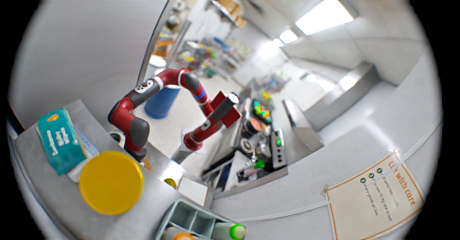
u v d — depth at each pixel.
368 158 0.249
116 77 0.495
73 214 0.124
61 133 0.153
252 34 4.591
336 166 0.344
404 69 0.354
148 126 0.435
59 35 0.134
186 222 0.292
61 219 0.090
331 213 0.245
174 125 2.108
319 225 0.247
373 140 0.262
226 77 5.207
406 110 0.170
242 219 0.518
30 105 0.120
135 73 0.613
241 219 0.523
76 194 0.160
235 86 5.502
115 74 0.475
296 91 2.414
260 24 3.662
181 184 0.743
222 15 2.457
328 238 0.193
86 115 0.292
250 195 0.621
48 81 0.169
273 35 3.729
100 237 0.137
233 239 0.238
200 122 2.586
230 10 1.970
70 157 0.156
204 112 0.997
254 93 3.266
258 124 1.855
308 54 2.479
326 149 0.432
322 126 1.212
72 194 0.152
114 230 0.174
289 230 0.310
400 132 0.174
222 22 2.731
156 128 1.835
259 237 0.370
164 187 0.342
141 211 0.253
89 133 0.274
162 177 0.699
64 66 0.208
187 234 0.188
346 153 0.338
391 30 0.290
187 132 1.131
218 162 1.577
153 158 0.741
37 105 0.150
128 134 0.388
